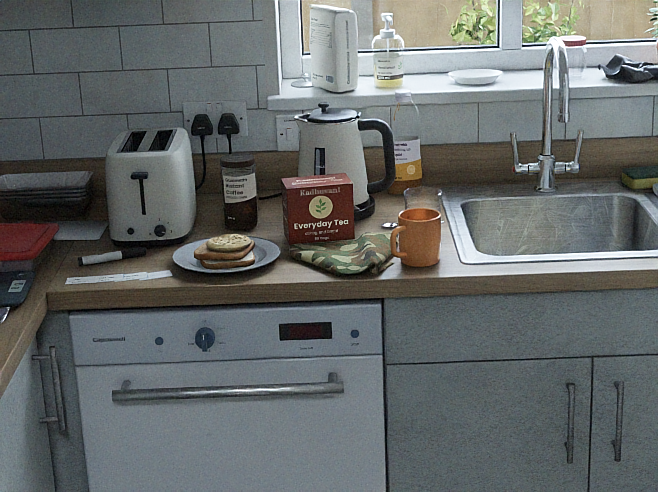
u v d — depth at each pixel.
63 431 2.488
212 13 2.791
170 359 2.401
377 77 2.875
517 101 2.862
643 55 3.004
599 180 2.888
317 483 2.497
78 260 2.466
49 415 2.476
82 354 2.396
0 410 2.077
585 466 2.500
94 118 2.868
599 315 2.393
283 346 2.394
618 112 2.873
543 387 2.442
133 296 2.351
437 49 3.025
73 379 2.450
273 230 2.637
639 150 2.887
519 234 2.805
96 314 2.373
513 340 2.408
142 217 2.539
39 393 2.350
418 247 2.376
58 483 2.526
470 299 2.380
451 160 2.892
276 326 2.380
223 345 2.392
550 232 2.804
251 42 2.813
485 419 2.464
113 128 2.876
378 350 2.398
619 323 2.398
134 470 2.484
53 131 2.877
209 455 2.474
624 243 2.795
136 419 2.447
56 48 2.814
